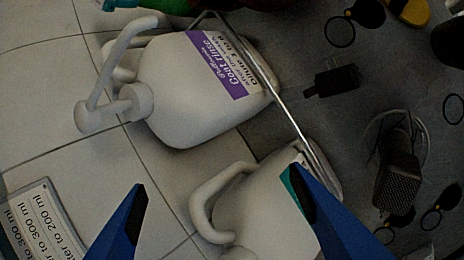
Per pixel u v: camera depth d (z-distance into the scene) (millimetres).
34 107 275
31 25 303
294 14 421
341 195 431
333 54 407
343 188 463
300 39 431
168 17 576
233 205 316
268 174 337
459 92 283
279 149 451
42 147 265
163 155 406
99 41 412
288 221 304
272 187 319
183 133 324
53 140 282
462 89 277
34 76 289
